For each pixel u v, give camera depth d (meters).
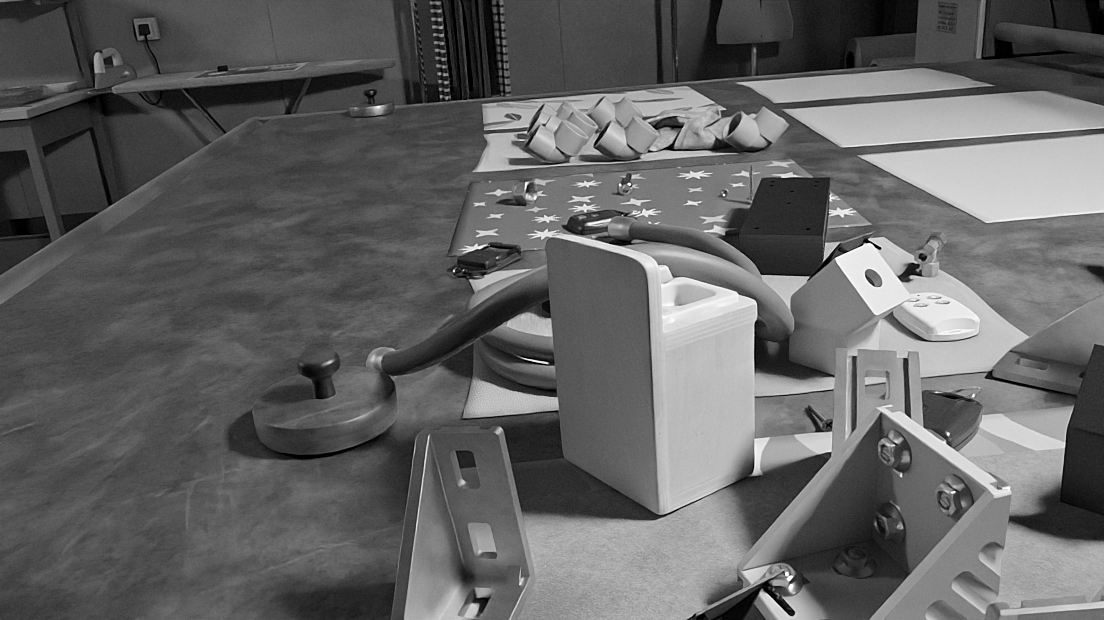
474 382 0.617
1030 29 1.763
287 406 0.558
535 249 0.887
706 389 0.445
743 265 0.700
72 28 3.694
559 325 0.480
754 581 0.373
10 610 0.425
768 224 0.782
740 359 0.454
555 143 1.218
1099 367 0.411
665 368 0.426
